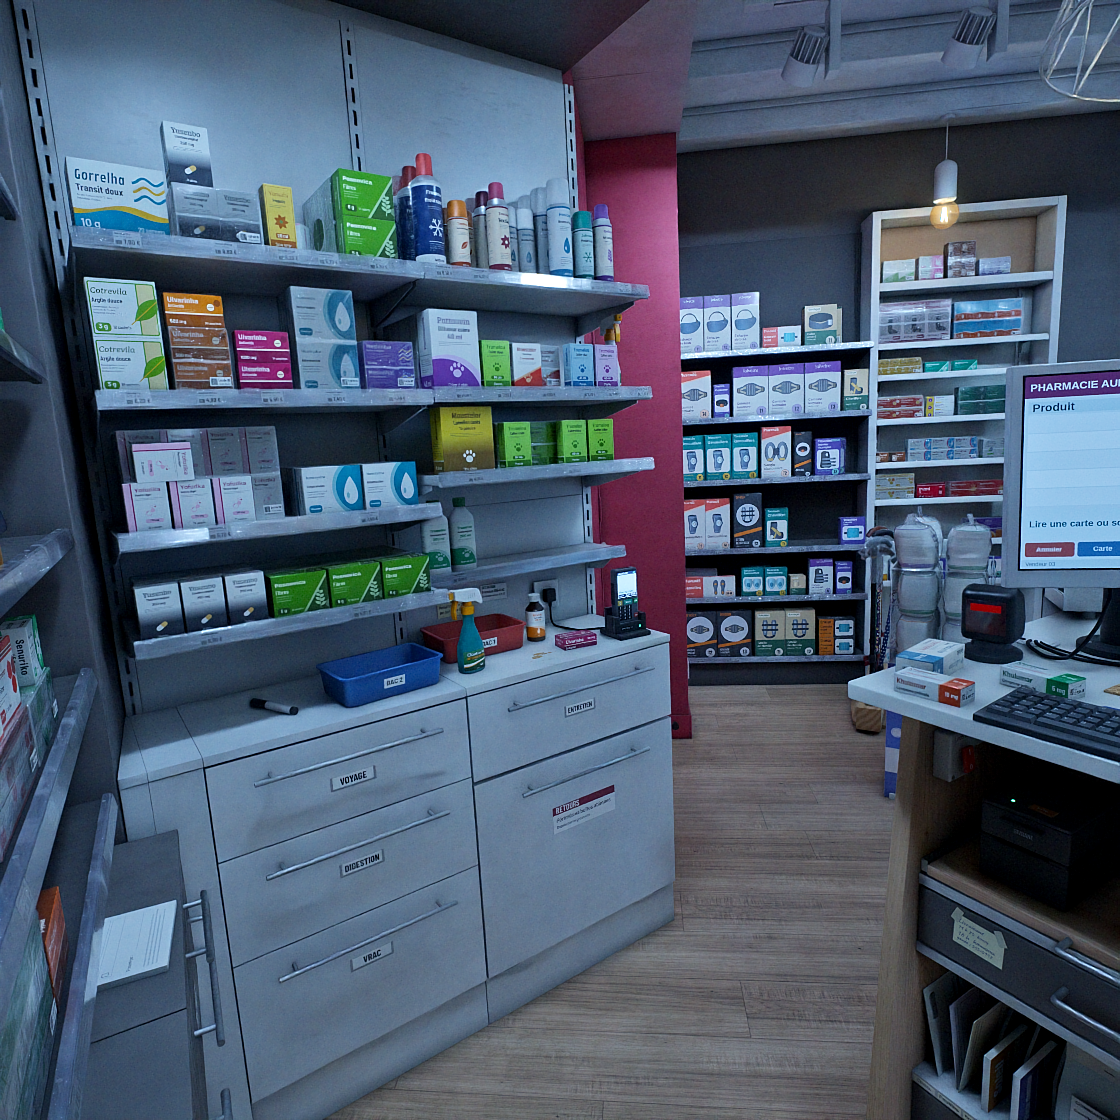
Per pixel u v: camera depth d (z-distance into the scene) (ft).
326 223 4.937
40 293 3.812
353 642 5.994
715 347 12.375
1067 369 3.382
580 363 5.865
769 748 10.630
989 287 12.373
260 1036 4.717
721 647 13.252
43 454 3.709
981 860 3.703
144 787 4.165
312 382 4.670
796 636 13.068
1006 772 4.252
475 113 6.107
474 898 5.569
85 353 4.725
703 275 13.027
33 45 4.409
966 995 3.990
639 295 6.054
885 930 3.929
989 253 12.478
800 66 7.586
